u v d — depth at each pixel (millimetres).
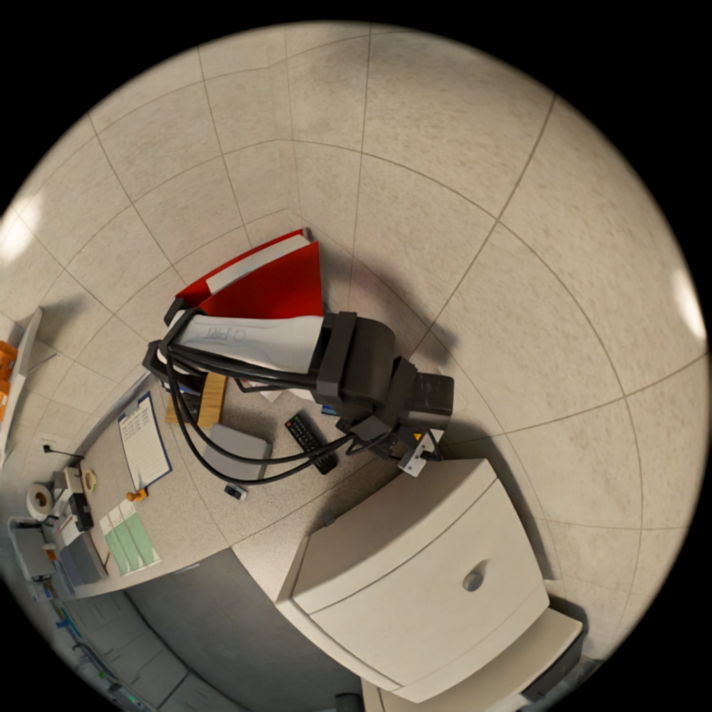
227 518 494
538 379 172
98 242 175
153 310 422
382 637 179
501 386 233
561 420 158
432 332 305
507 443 265
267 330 176
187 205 264
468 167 94
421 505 272
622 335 59
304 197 329
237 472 479
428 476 362
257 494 516
